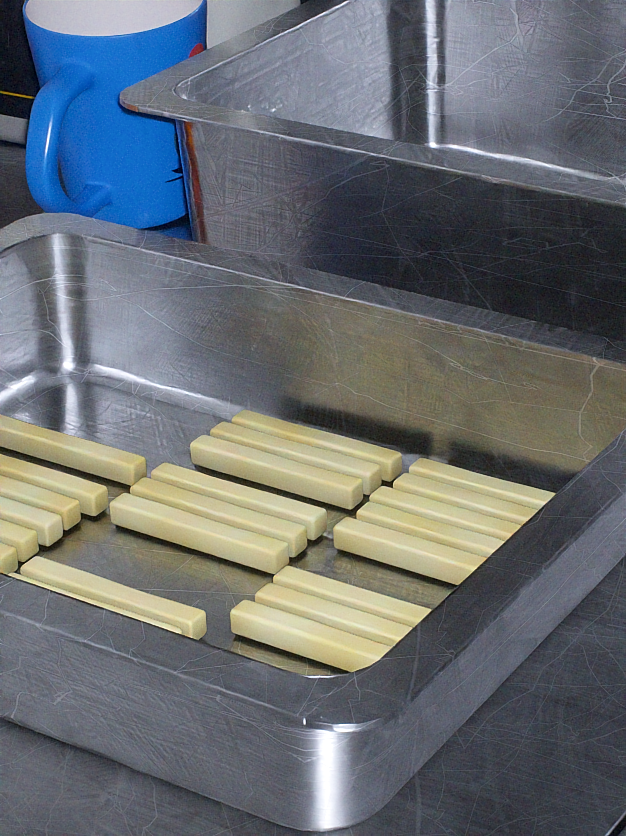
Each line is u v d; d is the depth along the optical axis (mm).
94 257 916
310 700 609
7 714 707
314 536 805
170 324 906
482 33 1130
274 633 739
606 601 772
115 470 846
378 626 735
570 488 713
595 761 688
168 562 797
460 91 1150
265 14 1156
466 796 674
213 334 895
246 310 881
